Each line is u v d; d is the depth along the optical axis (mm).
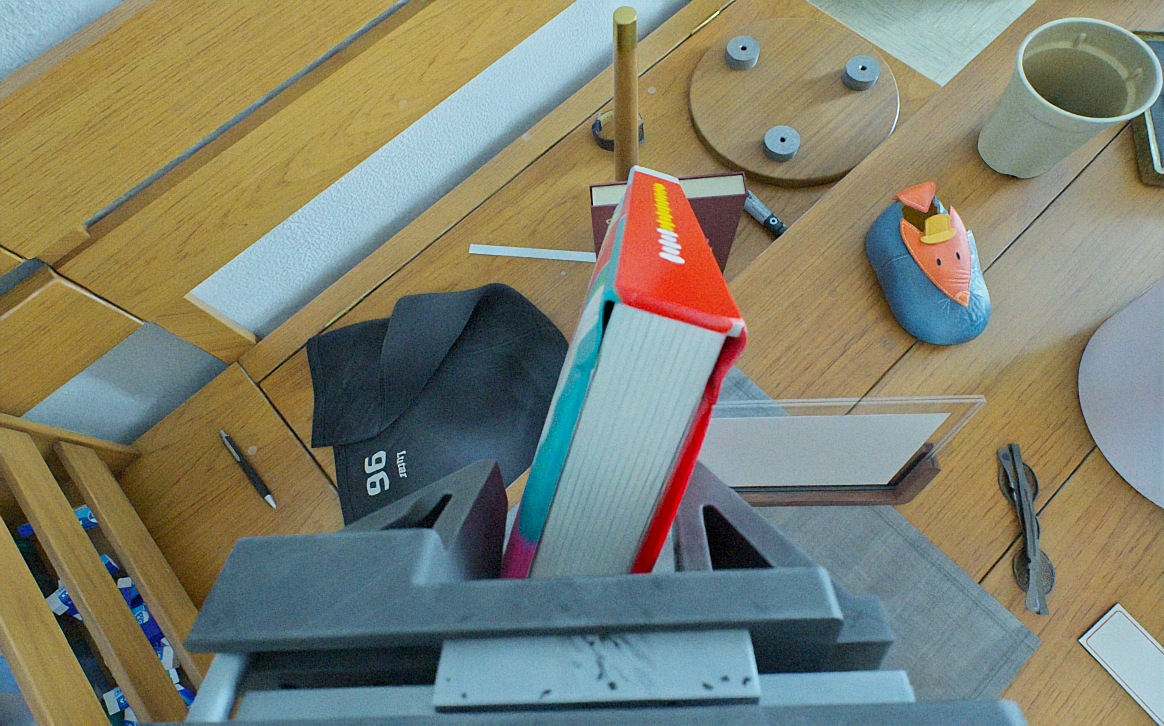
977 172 495
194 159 597
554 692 73
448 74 720
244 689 90
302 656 87
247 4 518
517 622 77
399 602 81
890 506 412
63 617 652
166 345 775
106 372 740
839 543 407
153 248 614
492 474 130
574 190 862
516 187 871
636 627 76
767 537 112
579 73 976
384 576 84
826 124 847
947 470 418
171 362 801
